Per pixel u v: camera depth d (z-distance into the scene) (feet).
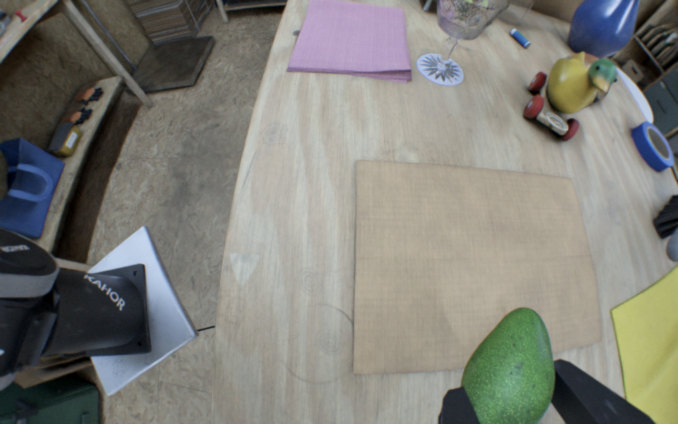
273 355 0.640
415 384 0.612
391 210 0.772
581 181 0.840
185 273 3.489
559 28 1.307
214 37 5.502
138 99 4.788
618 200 0.813
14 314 0.256
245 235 0.758
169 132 4.403
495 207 0.778
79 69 3.555
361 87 0.971
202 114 4.537
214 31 5.612
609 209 0.797
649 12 3.991
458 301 0.677
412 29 1.141
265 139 0.879
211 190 3.961
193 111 4.574
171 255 3.578
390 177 0.811
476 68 1.044
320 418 0.581
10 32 1.583
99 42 2.925
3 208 1.961
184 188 3.975
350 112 0.923
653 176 0.870
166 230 3.717
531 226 0.755
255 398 0.596
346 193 0.807
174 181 4.023
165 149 4.263
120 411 2.677
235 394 0.597
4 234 0.292
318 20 1.122
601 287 0.687
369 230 0.750
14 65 2.206
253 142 0.875
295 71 1.000
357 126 0.899
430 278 0.701
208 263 3.550
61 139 2.815
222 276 0.715
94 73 3.963
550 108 0.865
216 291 3.412
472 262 0.716
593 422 0.247
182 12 4.793
